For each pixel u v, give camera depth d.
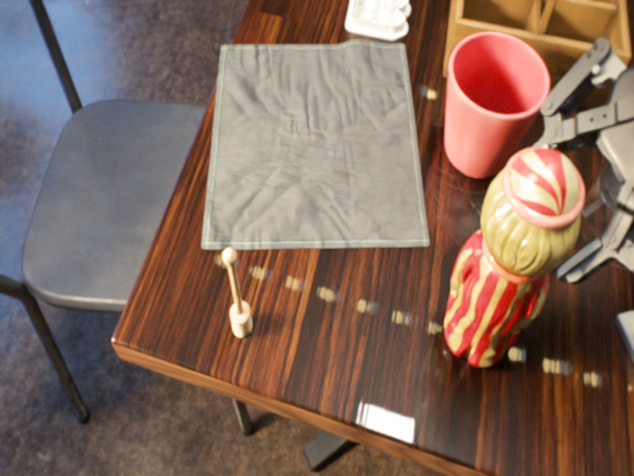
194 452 1.256
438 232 0.609
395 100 0.696
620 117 0.387
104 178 1.030
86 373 1.336
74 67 1.798
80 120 1.086
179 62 1.817
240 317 0.530
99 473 1.233
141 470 1.237
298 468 1.244
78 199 1.006
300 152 0.656
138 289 0.572
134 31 1.880
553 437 0.510
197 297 0.569
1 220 1.529
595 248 0.395
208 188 0.630
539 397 0.527
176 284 0.575
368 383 0.530
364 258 0.593
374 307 0.567
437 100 0.699
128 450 1.256
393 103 0.693
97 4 1.937
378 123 0.678
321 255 0.594
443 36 0.752
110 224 0.986
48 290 0.917
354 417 0.515
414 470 1.246
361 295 0.573
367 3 0.773
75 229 0.977
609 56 0.412
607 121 0.395
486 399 0.525
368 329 0.556
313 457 1.223
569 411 0.522
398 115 0.685
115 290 0.920
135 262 0.948
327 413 0.517
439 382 0.532
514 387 0.531
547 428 0.514
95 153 1.054
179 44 1.855
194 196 0.626
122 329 0.552
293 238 0.601
